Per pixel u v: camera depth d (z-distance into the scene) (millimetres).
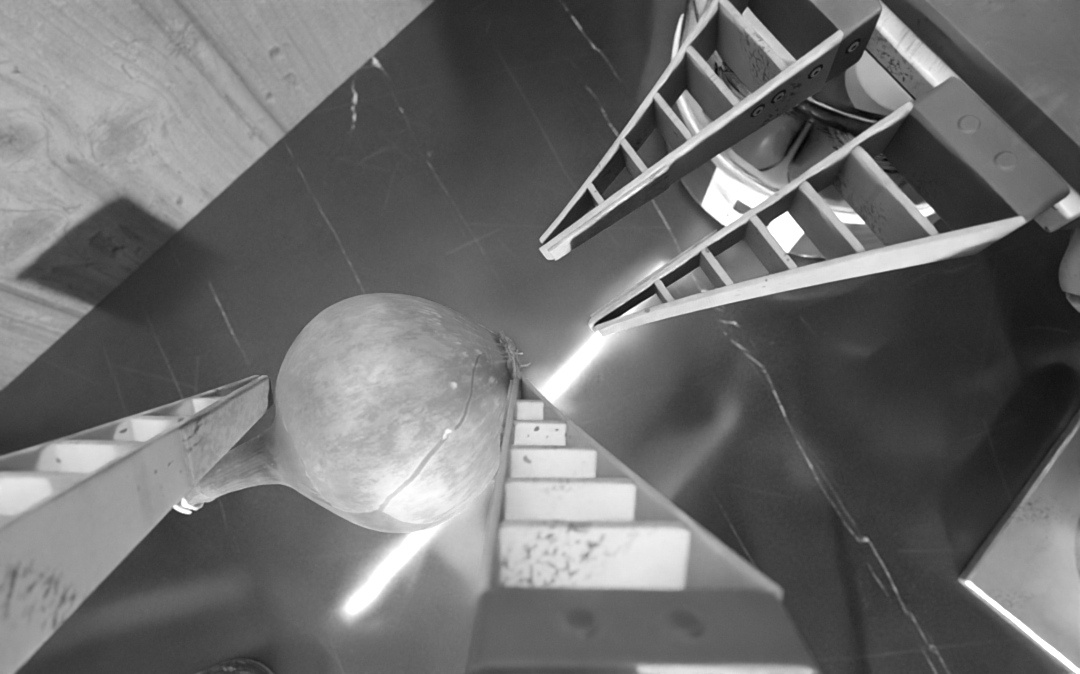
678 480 379
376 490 146
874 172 142
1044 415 372
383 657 364
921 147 148
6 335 412
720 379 395
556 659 62
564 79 474
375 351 146
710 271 157
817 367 392
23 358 434
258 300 441
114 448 118
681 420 390
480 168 457
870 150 156
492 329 419
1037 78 131
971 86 146
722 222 415
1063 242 402
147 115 385
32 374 439
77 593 100
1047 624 331
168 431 125
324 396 143
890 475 369
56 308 427
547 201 444
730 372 396
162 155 412
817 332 399
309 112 486
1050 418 371
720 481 377
